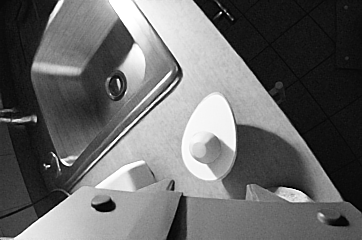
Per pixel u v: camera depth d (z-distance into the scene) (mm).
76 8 438
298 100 979
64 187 438
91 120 572
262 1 1019
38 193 468
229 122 213
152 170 308
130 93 519
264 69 1047
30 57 497
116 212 50
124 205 54
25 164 482
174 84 277
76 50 543
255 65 1068
